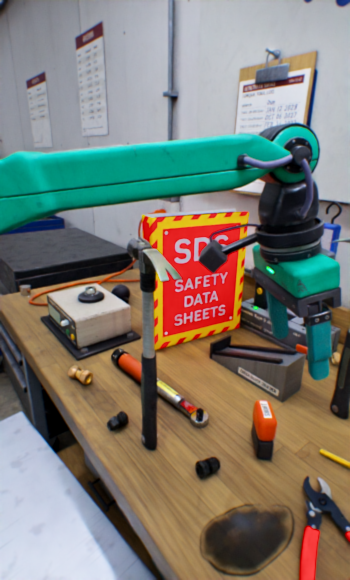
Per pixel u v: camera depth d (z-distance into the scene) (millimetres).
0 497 627
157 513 440
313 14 751
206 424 581
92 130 1719
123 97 1447
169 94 1155
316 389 686
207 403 639
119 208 1668
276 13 817
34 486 650
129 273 1338
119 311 830
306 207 312
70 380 694
